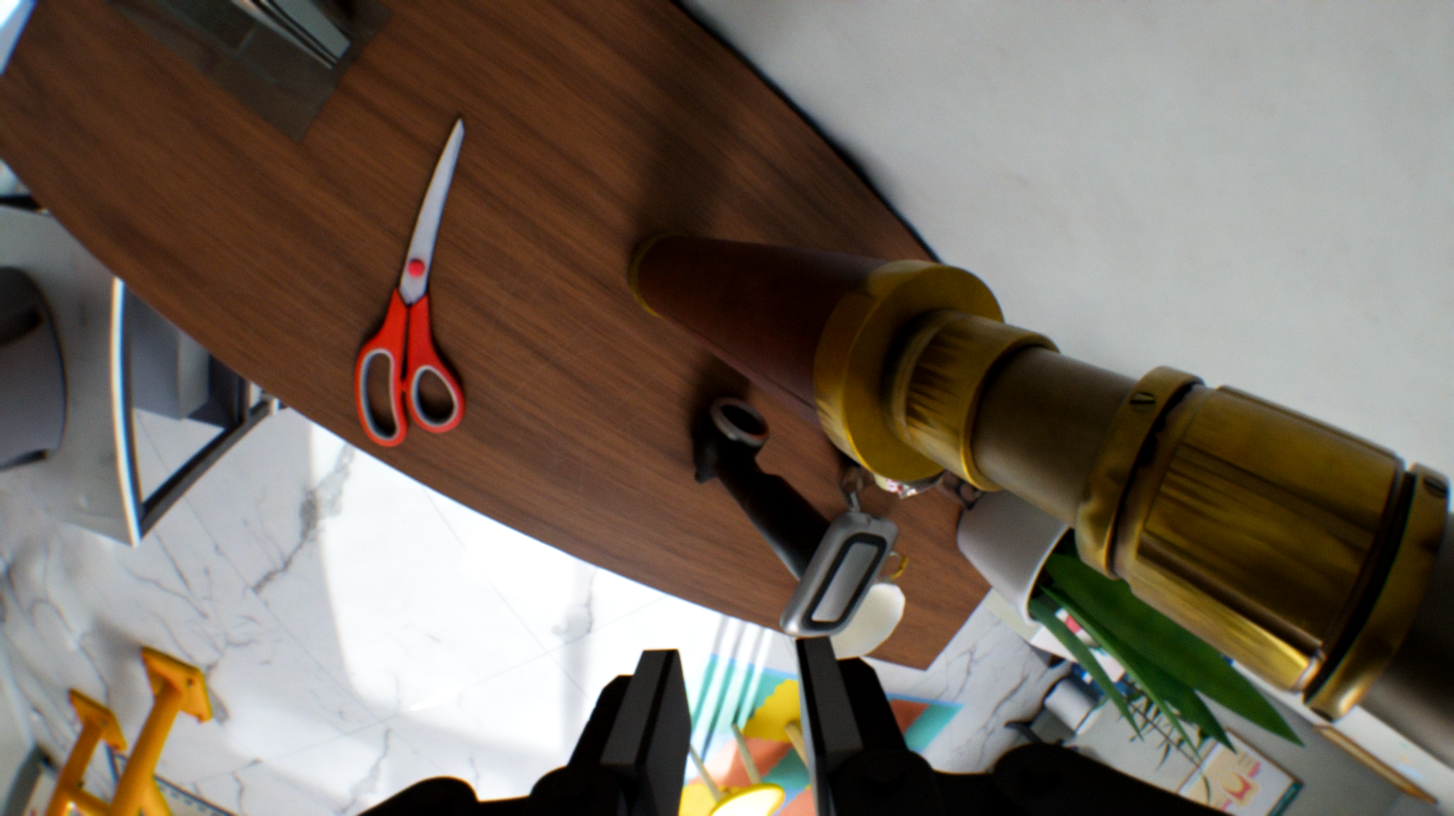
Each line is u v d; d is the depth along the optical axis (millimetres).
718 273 197
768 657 1545
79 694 527
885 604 498
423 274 279
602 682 1321
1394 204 86
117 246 171
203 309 220
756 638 1494
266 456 806
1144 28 130
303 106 217
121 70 130
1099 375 79
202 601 775
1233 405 54
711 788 1366
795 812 2011
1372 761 615
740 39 320
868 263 134
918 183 364
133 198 169
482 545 1072
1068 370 84
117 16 109
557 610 1197
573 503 373
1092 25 147
